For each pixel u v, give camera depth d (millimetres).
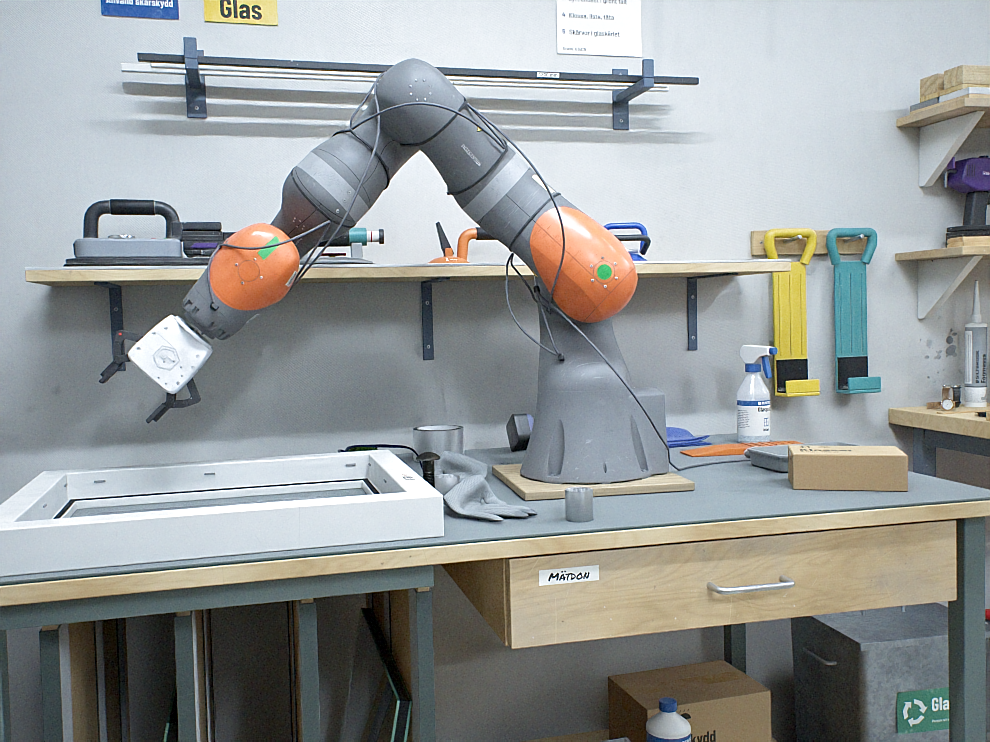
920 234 2520
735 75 2363
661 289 2346
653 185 2325
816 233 2425
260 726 2160
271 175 2099
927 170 2475
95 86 2002
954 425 2292
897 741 2080
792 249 2411
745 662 2363
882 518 1495
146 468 1672
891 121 2479
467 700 2279
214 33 2054
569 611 1382
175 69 1993
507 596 1373
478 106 2206
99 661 1639
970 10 2518
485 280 2229
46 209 1991
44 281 1769
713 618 1440
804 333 2403
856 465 1612
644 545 1415
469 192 1643
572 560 1378
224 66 1975
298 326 2131
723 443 2220
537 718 2326
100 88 2004
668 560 1416
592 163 2283
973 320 2494
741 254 2394
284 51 2092
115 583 1216
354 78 2082
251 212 2093
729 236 2383
